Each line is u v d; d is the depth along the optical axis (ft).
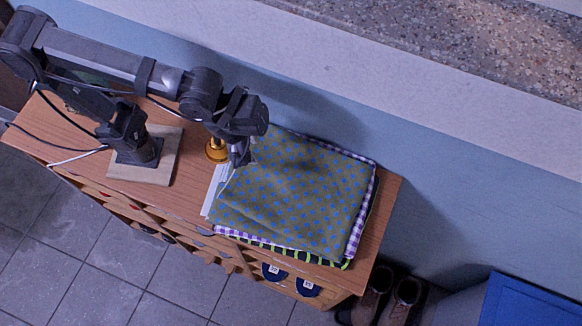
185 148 3.428
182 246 5.544
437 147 2.782
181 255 6.074
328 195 3.198
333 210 3.142
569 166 2.400
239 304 5.829
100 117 2.726
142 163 3.319
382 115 2.711
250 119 2.306
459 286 5.537
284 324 5.736
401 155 3.072
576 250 3.282
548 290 4.320
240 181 3.246
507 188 2.882
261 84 2.983
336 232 3.039
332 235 3.043
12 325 5.723
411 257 5.252
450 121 2.477
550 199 2.786
